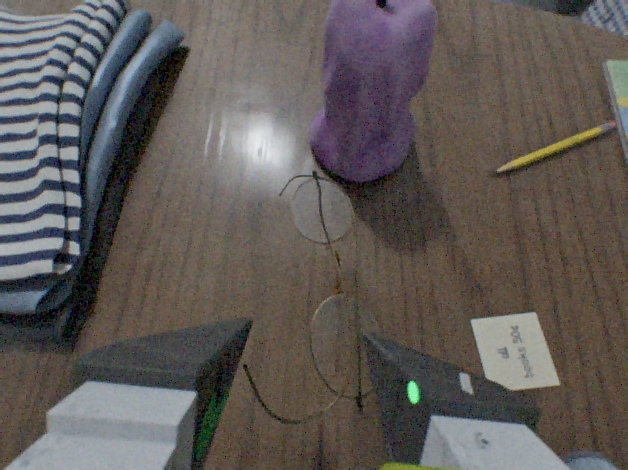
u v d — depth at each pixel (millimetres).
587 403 174
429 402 56
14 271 176
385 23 129
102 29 241
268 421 178
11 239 189
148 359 54
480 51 264
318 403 180
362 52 133
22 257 179
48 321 190
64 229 198
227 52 277
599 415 172
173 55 279
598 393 175
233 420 179
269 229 218
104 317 203
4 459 178
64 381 191
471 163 228
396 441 70
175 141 247
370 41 130
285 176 232
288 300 201
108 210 221
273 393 183
